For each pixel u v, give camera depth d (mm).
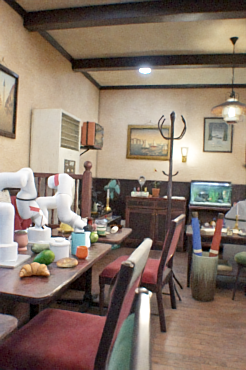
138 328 596
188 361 1857
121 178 5320
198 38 3325
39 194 3067
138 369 463
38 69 3278
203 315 2520
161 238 4750
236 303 2791
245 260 2702
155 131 5154
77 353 1190
